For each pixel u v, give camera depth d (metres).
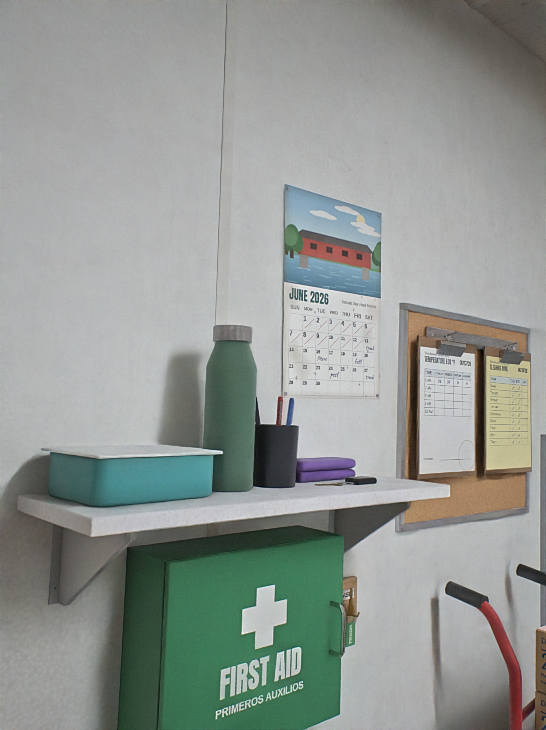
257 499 0.920
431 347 1.485
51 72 0.945
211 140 1.129
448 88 1.603
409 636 1.456
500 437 1.663
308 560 1.095
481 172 1.695
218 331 1.013
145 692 0.940
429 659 1.502
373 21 1.421
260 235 1.197
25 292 0.912
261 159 1.203
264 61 1.213
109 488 0.808
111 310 0.997
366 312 1.380
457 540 1.588
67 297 0.951
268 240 1.209
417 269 1.508
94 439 0.974
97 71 0.992
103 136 0.995
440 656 1.529
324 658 1.114
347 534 1.277
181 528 1.071
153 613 0.938
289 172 1.248
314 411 1.278
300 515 1.247
